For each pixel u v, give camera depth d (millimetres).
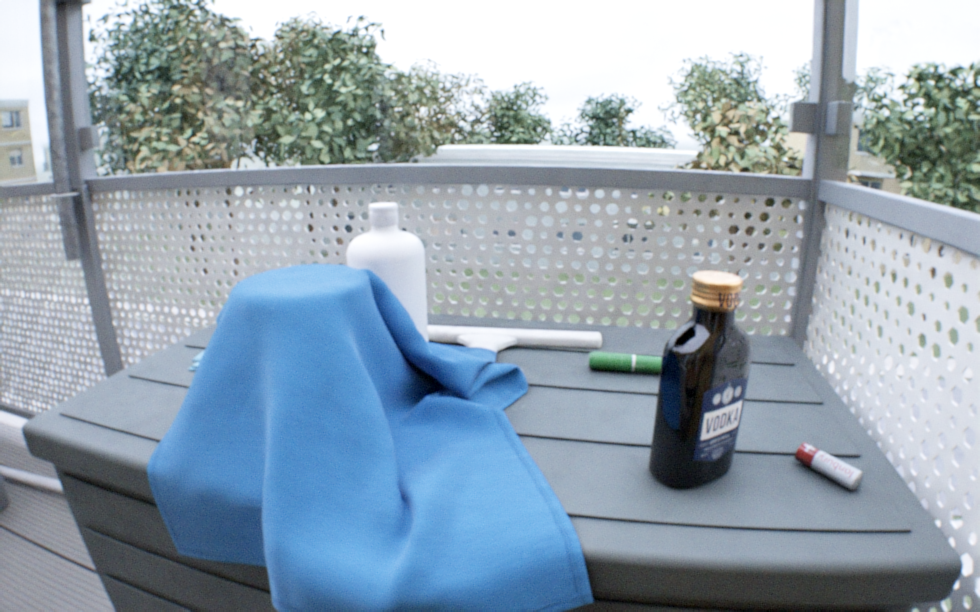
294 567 285
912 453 374
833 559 262
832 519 291
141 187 803
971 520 286
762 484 332
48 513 858
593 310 719
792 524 291
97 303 889
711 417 316
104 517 392
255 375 345
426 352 418
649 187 648
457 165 689
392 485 315
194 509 341
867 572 254
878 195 445
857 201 490
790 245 641
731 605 288
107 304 902
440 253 740
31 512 853
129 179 804
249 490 328
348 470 322
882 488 314
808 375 497
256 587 372
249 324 348
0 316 1009
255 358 345
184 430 346
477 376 448
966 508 294
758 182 618
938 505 327
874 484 319
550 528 300
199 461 339
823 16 544
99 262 878
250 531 336
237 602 380
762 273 658
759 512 304
